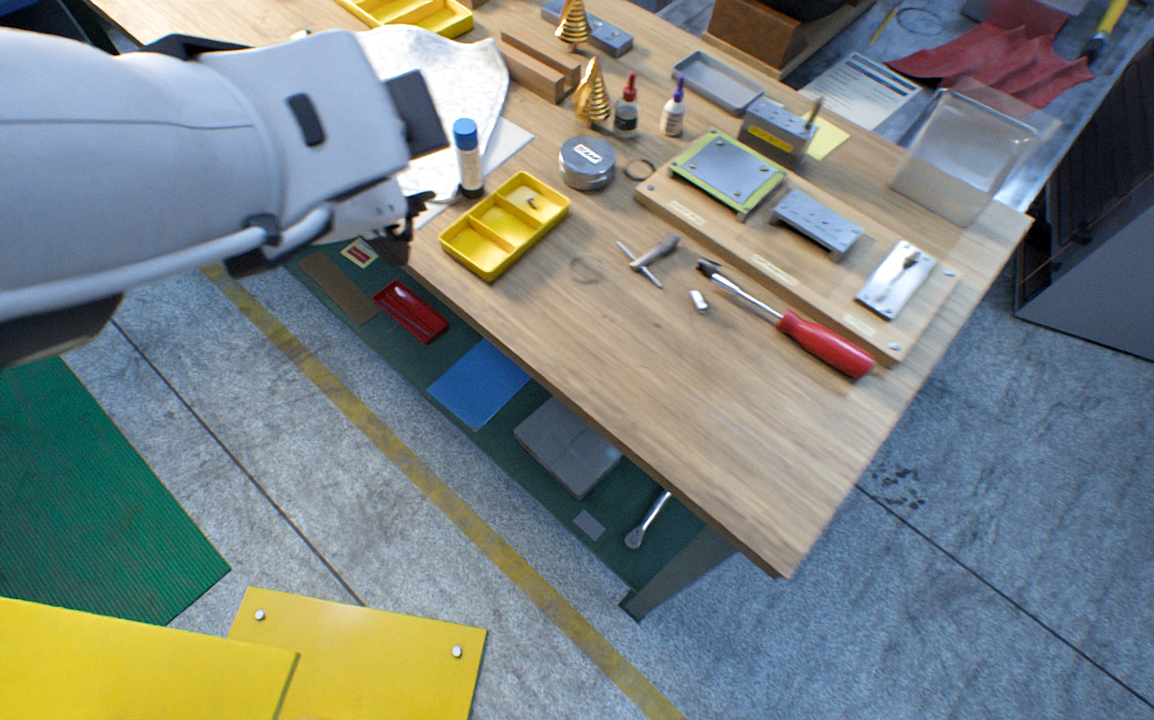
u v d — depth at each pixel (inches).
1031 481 57.68
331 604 49.07
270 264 10.15
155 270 7.85
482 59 30.99
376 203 14.48
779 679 48.19
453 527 53.09
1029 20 39.25
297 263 56.27
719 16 36.40
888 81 37.36
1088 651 50.26
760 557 19.42
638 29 33.70
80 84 7.03
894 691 48.12
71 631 21.32
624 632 49.43
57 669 20.72
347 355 61.30
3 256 6.27
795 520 20.05
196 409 57.62
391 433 57.23
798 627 50.21
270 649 21.31
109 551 50.61
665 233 26.17
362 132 10.25
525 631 49.14
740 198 25.57
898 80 37.45
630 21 34.05
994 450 59.15
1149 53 58.71
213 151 8.86
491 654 48.19
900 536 54.44
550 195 26.48
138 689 20.53
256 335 62.01
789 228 25.70
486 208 26.11
